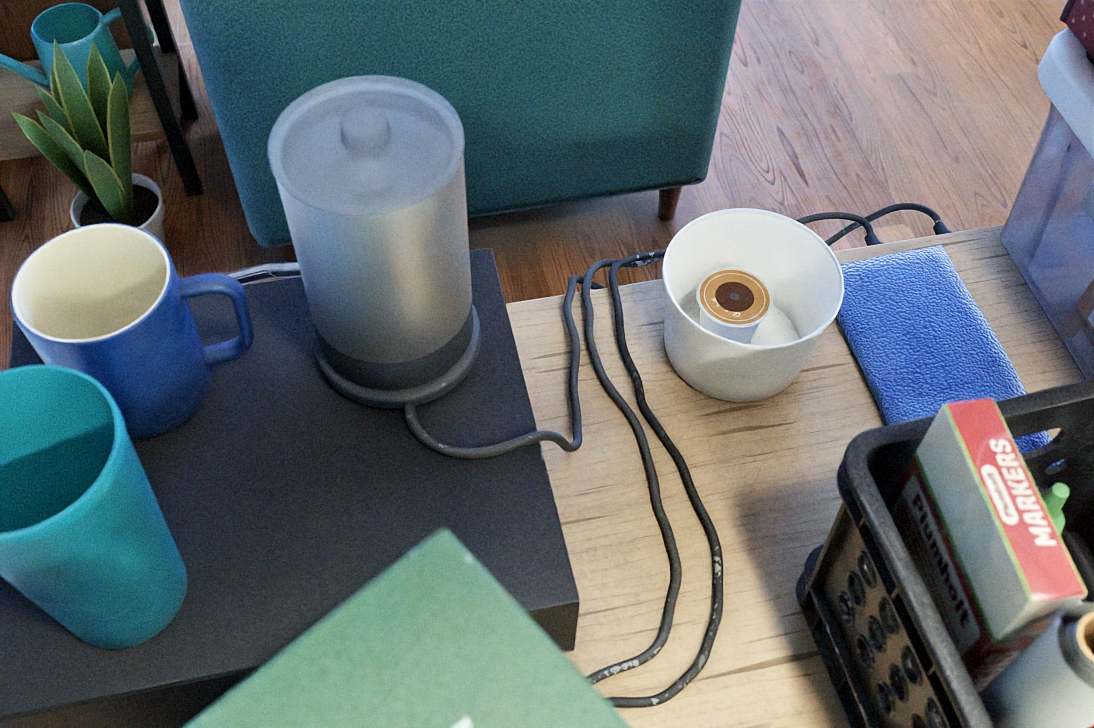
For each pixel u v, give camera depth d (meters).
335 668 0.306
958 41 2.353
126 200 1.831
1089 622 0.408
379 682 0.304
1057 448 0.579
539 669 0.307
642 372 0.733
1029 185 2.100
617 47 1.609
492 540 0.574
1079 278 0.787
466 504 0.586
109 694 0.523
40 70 2.000
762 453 0.697
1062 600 0.420
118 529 0.453
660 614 0.633
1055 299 0.776
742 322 0.699
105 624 0.503
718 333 0.715
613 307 0.766
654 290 0.775
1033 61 2.317
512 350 0.646
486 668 0.307
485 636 0.313
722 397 0.715
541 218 2.031
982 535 0.450
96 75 1.717
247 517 0.579
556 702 0.302
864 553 0.533
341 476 0.595
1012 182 2.104
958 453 0.462
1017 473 0.450
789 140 2.164
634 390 0.725
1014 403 0.536
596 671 0.608
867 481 0.510
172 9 2.379
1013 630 0.442
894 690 0.534
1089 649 0.425
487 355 0.644
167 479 0.592
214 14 1.420
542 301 0.768
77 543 0.435
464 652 0.310
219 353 0.613
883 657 0.540
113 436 0.483
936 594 0.501
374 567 0.564
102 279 0.599
